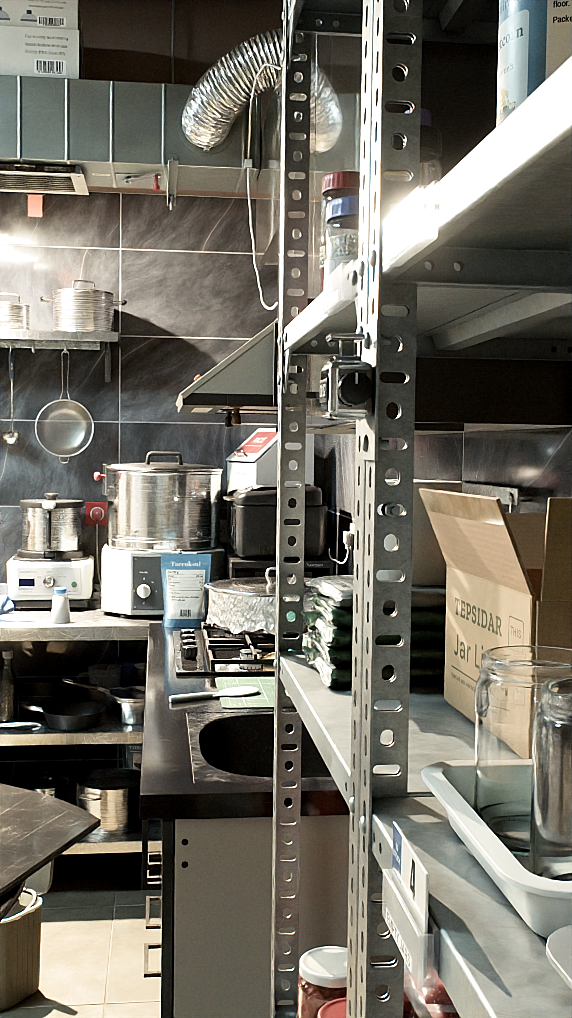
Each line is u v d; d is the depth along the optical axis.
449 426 1.987
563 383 1.490
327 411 0.774
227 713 2.214
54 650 3.913
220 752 2.165
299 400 1.426
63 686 3.790
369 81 0.816
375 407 0.769
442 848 0.728
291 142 1.407
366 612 0.813
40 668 3.910
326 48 1.824
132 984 2.879
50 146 2.939
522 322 1.118
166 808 1.689
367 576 0.810
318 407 1.886
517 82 0.600
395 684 0.832
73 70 2.953
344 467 3.560
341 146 1.666
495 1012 0.515
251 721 2.204
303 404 1.427
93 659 3.931
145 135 2.967
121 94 2.954
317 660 1.291
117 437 3.900
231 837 1.720
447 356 1.434
